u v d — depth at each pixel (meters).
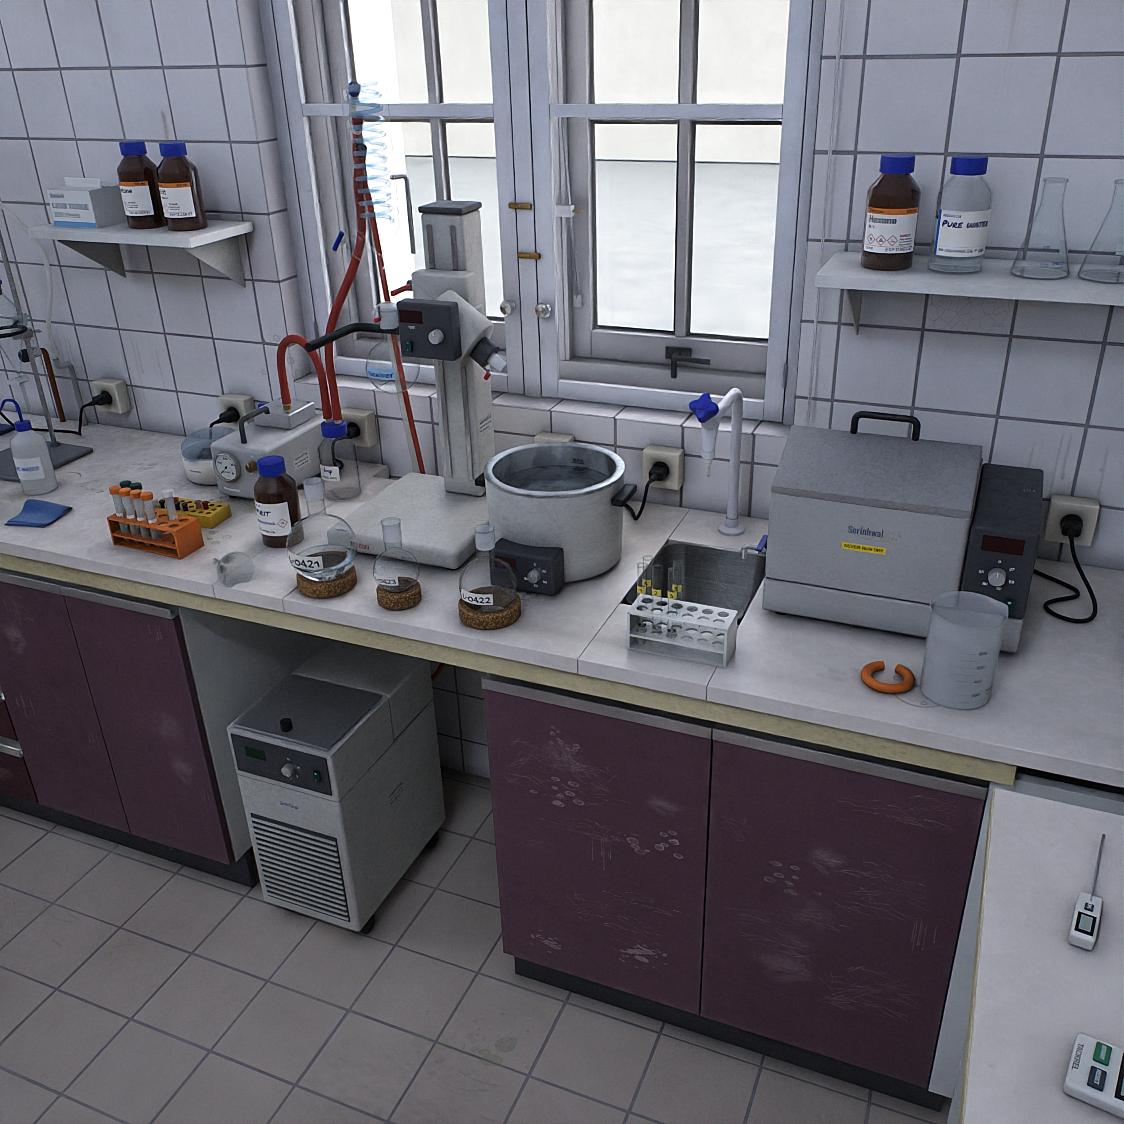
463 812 2.751
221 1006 2.225
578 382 2.317
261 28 2.236
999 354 1.883
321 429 2.280
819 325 1.984
